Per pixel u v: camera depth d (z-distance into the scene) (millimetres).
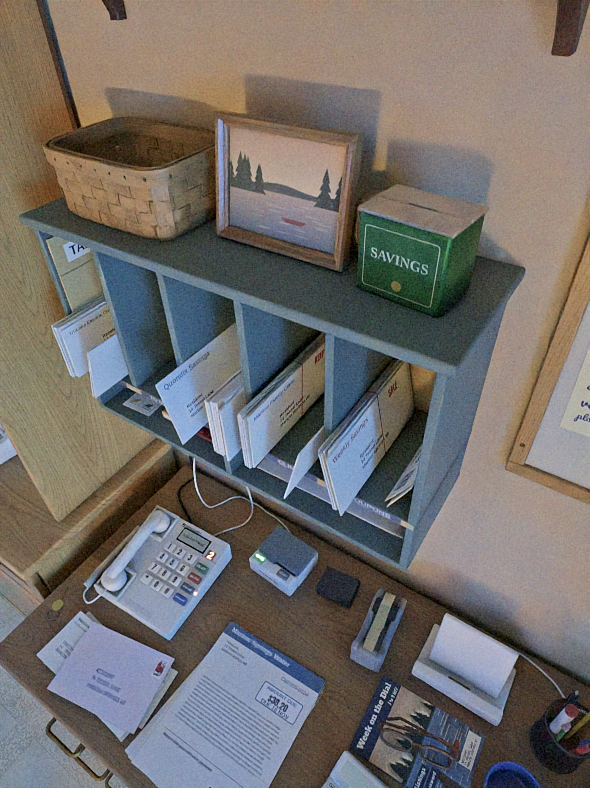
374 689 965
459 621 933
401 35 533
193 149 733
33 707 1655
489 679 930
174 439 915
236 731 919
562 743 891
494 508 850
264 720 930
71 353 849
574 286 564
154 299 826
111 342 803
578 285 561
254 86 657
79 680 980
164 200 633
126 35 721
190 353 752
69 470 1126
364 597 1094
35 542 1122
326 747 900
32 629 1065
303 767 880
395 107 577
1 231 825
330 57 585
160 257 638
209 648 1028
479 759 881
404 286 528
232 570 1148
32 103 795
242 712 940
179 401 750
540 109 503
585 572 819
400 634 1037
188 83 709
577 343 607
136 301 796
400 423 761
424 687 965
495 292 559
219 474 1332
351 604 1084
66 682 978
